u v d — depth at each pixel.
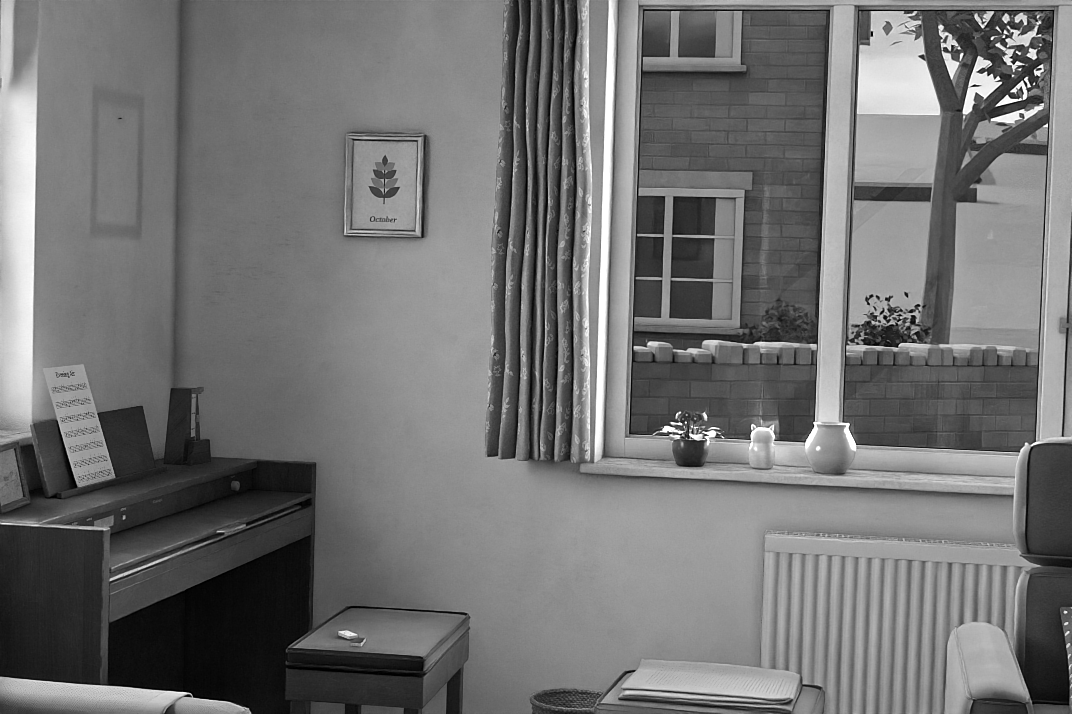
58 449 4.071
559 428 4.631
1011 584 4.488
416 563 4.892
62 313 4.311
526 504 4.825
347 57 4.873
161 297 4.899
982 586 4.502
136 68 4.679
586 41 4.560
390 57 4.849
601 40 4.736
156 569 3.818
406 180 4.842
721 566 4.730
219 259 4.967
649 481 4.758
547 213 4.602
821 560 4.581
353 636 4.016
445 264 4.843
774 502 4.696
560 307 4.605
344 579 4.934
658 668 4.372
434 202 4.842
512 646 4.849
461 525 4.863
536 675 4.839
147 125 4.762
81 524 3.848
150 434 4.861
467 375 4.843
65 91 4.282
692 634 4.752
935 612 4.532
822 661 4.587
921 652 4.543
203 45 4.951
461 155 4.822
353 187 4.872
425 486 4.878
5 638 3.601
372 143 4.856
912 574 4.539
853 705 4.582
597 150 4.749
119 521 4.041
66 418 4.139
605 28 4.732
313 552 4.885
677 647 4.761
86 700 3.062
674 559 4.753
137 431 4.504
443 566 4.877
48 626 3.582
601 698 4.192
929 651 4.534
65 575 3.570
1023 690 3.443
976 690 3.397
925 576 4.533
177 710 3.039
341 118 4.883
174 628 4.872
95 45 4.433
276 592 4.887
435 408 4.864
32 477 4.191
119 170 4.600
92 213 4.453
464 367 4.844
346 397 4.912
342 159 4.887
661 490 4.753
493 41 4.792
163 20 4.840
